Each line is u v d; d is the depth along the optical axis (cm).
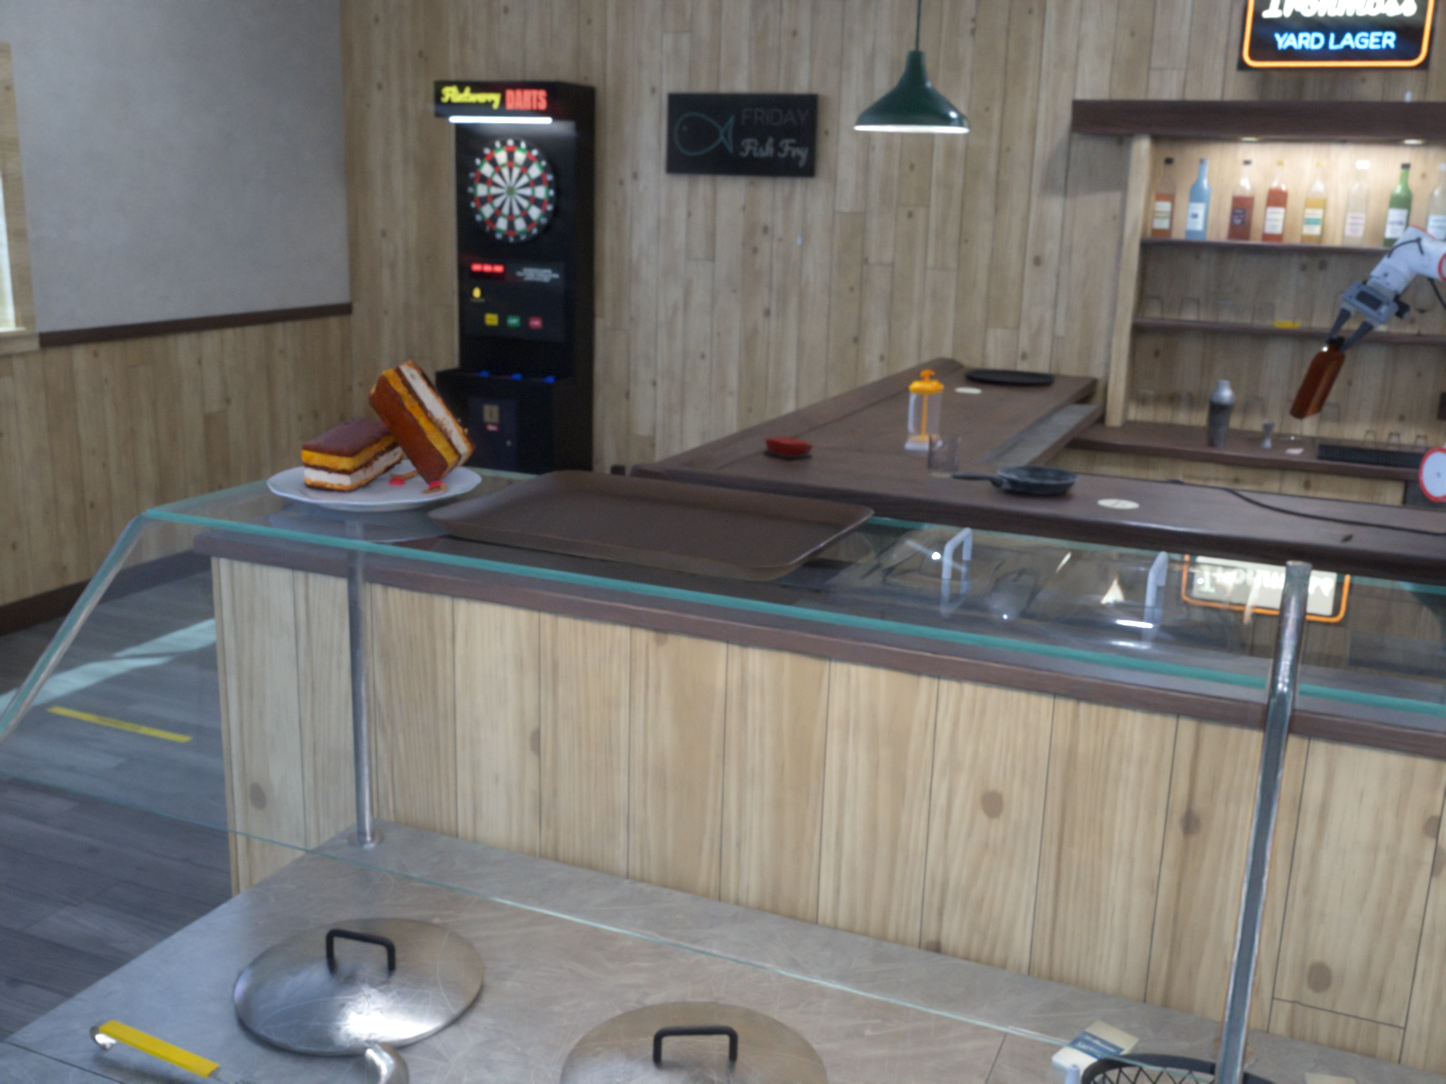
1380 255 525.7
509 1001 163.2
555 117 609.9
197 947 172.4
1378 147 518.3
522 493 162.4
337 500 157.2
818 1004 164.5
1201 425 564.2
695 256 636.9
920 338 604.4
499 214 645.8
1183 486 362.4
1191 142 542.9
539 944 175.5
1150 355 566.1
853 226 605.0
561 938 177.1
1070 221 569.1
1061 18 553.8
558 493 166.7
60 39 539.1
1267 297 544.2
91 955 328.0
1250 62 500.7
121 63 566.9
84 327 566.5
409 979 162.0
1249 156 536.0
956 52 572.4
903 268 600.4
